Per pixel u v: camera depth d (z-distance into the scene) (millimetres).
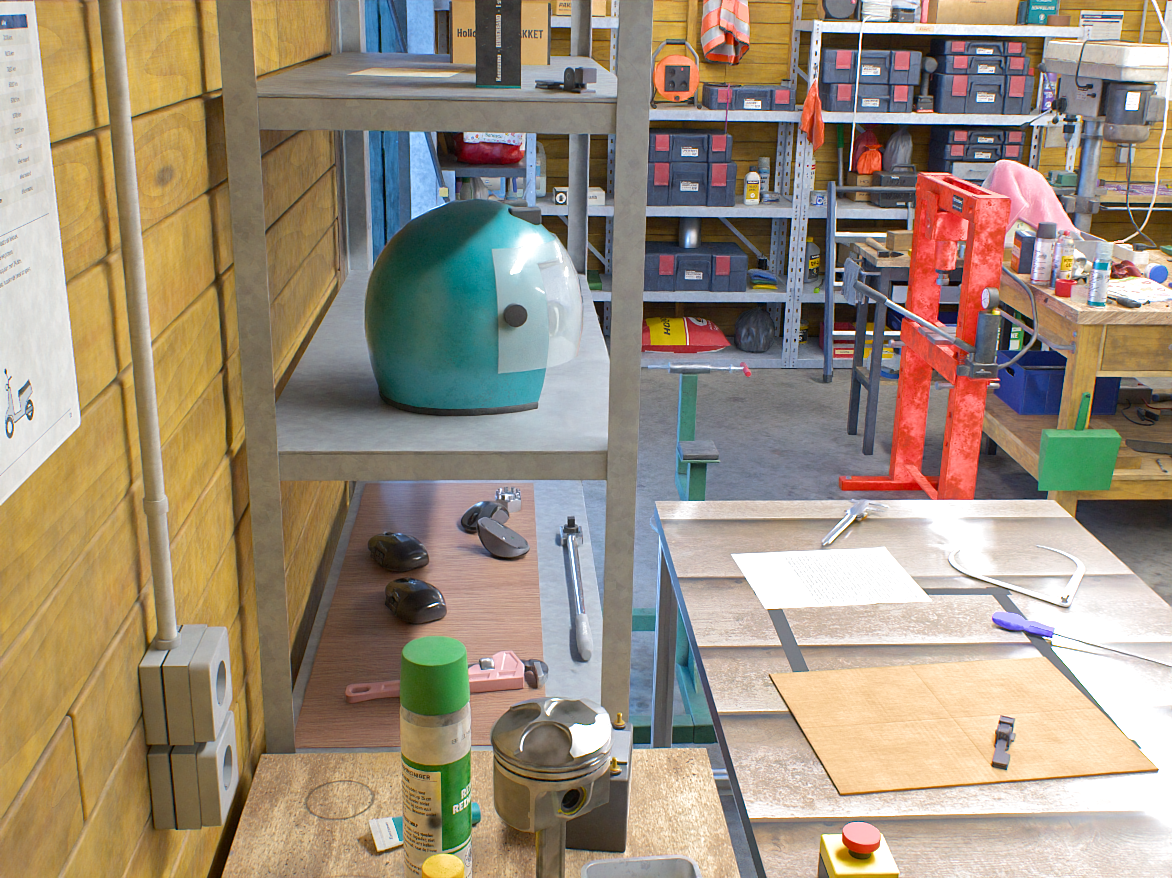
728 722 1737
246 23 1287
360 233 2351
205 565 1321
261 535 1460
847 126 6593
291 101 1315
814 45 5956
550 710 1044
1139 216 6782
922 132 6625
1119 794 1596
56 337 861
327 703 1697
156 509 1064
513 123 1334
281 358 1777
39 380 829
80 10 933
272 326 1708
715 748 3164
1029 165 6640
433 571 2091
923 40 6479
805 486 4889
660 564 2491
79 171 931
